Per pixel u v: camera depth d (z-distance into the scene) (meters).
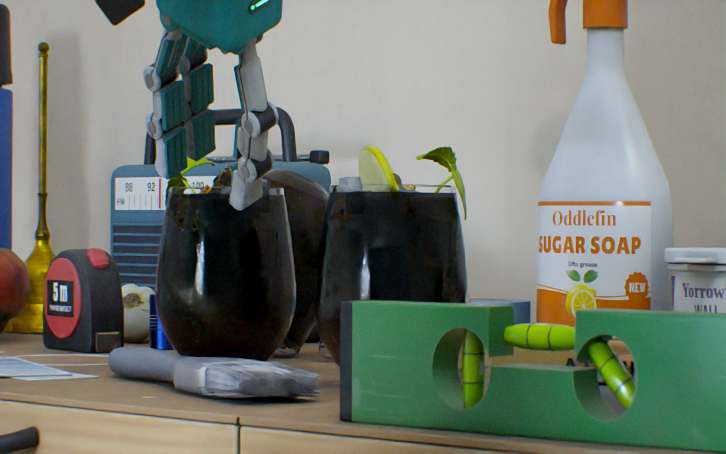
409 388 0.943
